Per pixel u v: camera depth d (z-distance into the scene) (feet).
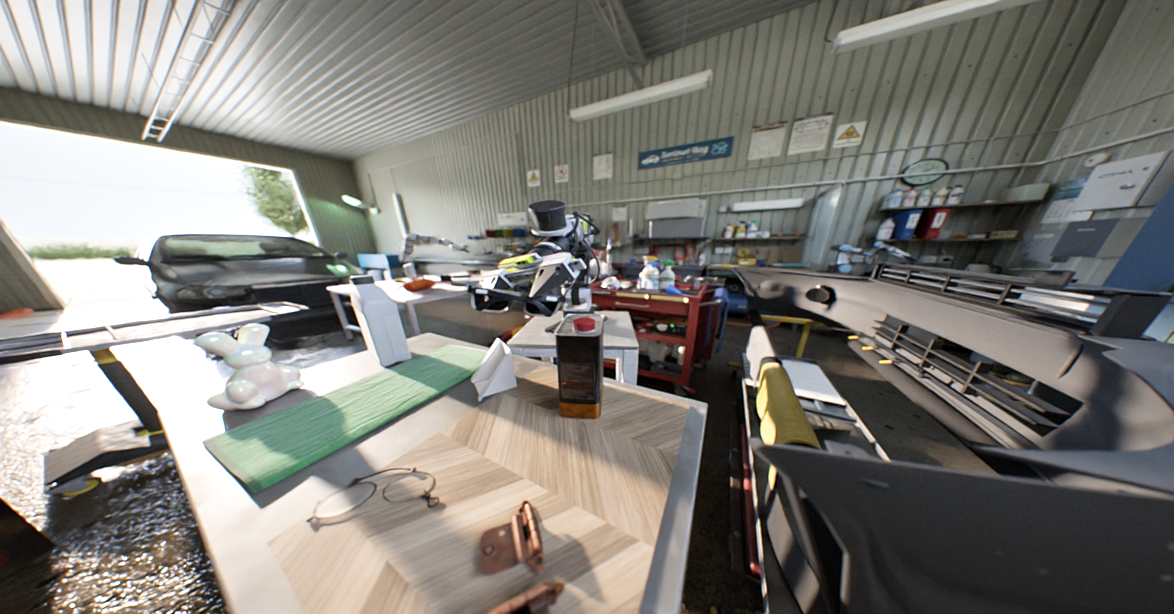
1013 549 0.510
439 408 1.397
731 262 10.501
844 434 2.543
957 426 1.799
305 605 0.627
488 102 12.541
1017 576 0.524
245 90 11.456
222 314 4.582
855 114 7.749
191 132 15.016
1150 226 3.620
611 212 12.188
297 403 1.449
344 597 0.641
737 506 2.714
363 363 1.940
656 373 4.971
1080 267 5.527
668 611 0.618
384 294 1.857
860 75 7.472
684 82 6.587
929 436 3.996
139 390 3.688
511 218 15.073
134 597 2.213
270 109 13.050
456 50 9.193
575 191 12.712
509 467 1.013
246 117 13.838
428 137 16.211
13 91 11.270
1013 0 4.301
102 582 2.315
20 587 2.285
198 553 2.530
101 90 11.388
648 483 0.941
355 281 1.884
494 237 15.879
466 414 1.333
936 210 6.988
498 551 0.725
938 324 2.325
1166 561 0.464
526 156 13.385
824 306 4.114
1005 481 0.497
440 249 19.147
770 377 2.438
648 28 8.311
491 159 14.478
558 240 1.530
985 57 6.468
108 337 3.440
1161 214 3.544
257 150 17.126
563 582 0.667
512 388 1.573
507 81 10.947
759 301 4.919
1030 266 6.438
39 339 3.382
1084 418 1.343
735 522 2.558
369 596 0.642
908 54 6.980
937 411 1.966
